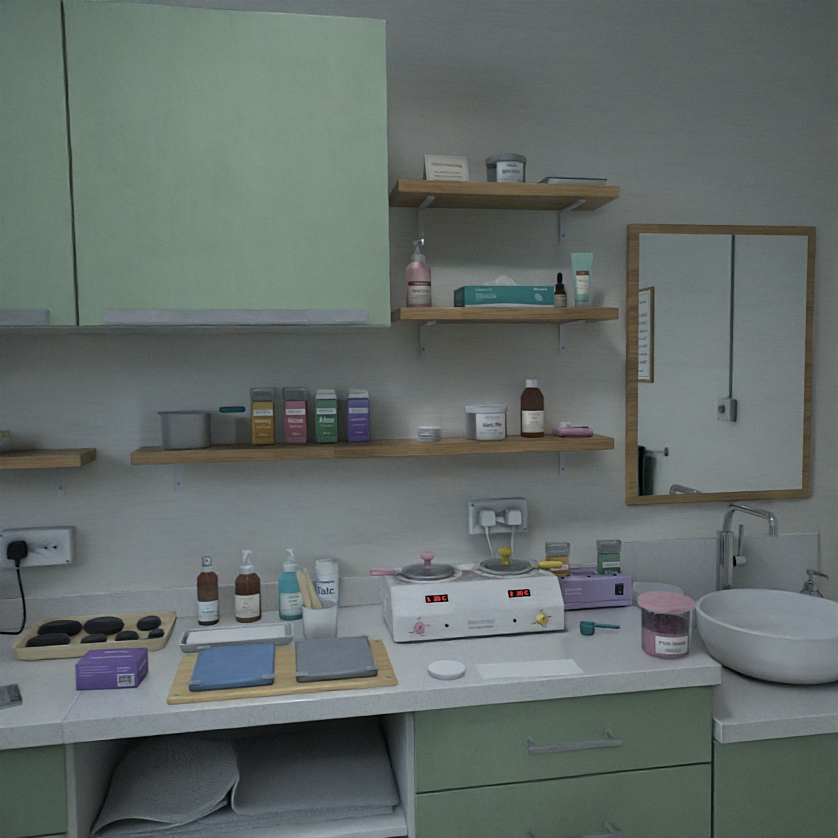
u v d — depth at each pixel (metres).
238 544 1.851
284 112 1.494
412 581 1.688
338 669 1.428
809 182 2.041
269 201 1.500
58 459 1.634
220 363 1.815
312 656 1.494
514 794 1.459
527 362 1.943
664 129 1.963
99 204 1.448
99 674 1.418
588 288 1.857
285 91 1.492
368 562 1.908
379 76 1.520
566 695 1.450
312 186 1.512
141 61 1.444
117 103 1.442
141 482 1.803
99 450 1.783
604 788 1.490
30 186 1.426
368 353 1.873
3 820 1.304
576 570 1.900
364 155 1.525
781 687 1.678
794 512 2.100
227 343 1.815
